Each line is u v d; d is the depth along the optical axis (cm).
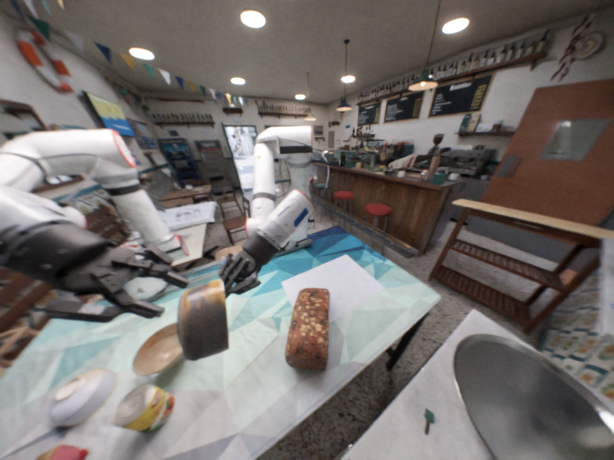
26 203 17.6
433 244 247.7
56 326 57.7
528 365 43.4
